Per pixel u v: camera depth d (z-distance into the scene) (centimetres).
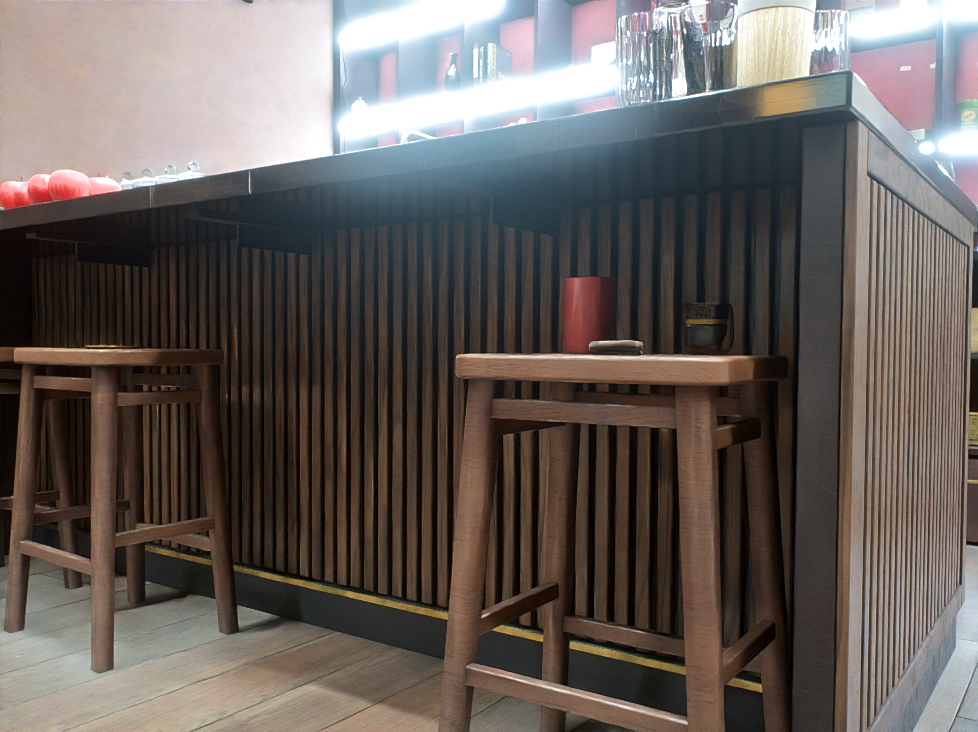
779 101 89.0
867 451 96.9
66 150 320.4
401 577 166.4
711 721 89.3
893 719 111.2
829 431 90.8
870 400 97.2
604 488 141.0
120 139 337.7
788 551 124.6
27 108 308.5
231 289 192.4
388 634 167.7
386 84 445.3
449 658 107.7
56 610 188.8
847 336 89.6
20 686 146.8
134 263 205.2
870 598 100.4
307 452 180.1
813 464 91.8
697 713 90.1
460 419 157.3
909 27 292.2
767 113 89.7
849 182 89.1
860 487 93.1
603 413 97.8
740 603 128.9
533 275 148.0
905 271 111.9
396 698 142.6
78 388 161.3
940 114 277.9
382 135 446.7
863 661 97.7
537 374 99.7
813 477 91.9
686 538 91.2
